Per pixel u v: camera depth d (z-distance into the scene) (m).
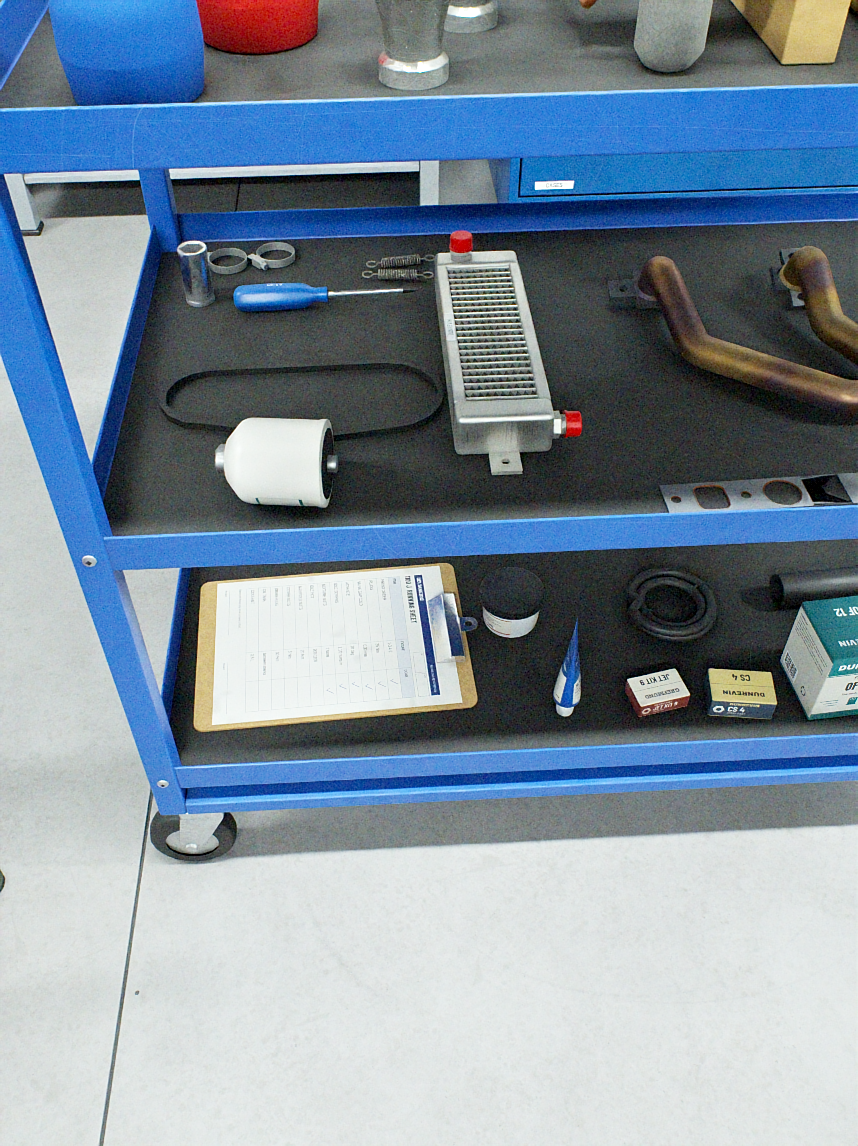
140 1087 1.051
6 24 0.730
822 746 1.109
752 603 1.276
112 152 0.616
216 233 1.241
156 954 1.147
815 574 1.255
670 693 1.153
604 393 1.028
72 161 0.619
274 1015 1.100
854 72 0.715
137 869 1.219
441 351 1.081
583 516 0.903
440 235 1.252
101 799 1.286
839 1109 1.031
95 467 0.909
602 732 1.144
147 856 1.231
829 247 1.225
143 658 0.959
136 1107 1.038
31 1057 1.072
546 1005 1.105
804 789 1.288
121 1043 1.081
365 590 1.290
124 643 0.925
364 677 1.194
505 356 1.001
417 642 1.231
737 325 1.110
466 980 1.124
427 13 0.666
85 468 0.796
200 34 0.673
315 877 1.210
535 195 2.193
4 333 0.695
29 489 1.693
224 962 1.140
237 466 0.868
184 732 1.148
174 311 1.139
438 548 0.866
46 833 1.253
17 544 1.603
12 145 0.610
